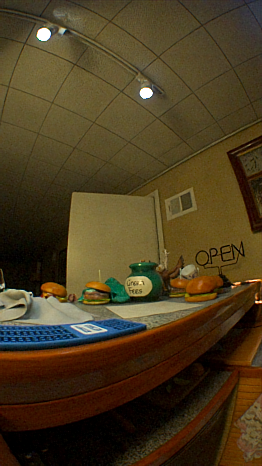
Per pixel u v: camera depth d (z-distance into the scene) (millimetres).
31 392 93
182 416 242
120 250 1467
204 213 1275
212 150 1292
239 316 479
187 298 518
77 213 1478
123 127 1140
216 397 281
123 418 236
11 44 390
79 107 932
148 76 758
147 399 327
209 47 537
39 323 244
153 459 108
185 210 1410
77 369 132
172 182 1581
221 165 1214
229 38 450
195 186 1378
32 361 108
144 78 727
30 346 126
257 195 932
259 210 912
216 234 1169
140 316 346
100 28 454
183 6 323
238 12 270
